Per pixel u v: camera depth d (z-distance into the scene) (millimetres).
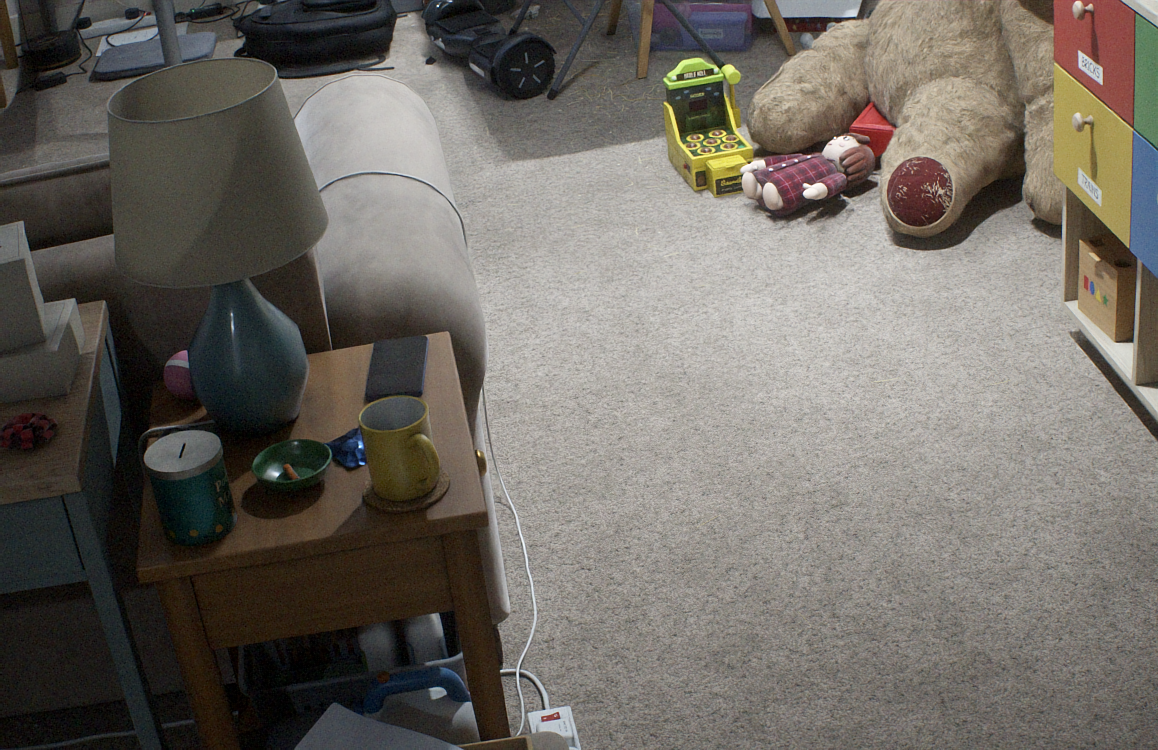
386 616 2093
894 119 4150
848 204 4097
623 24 5366
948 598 2798
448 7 5219
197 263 2012
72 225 2421
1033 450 3136
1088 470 3062
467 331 2485
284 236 2044
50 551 1990
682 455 3246
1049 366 3380
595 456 3273
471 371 2495
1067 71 3157
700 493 3133
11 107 5374
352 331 2447
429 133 3072
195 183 1980
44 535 1979
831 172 4065
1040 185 3790
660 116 4681
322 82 5202
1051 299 3609
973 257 3805
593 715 2648
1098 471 3055
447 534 2044
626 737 2597
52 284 2322
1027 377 3354
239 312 2149
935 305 3637
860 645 2722
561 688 2710
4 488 1920
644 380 3494
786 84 4300
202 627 2055
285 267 2351
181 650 2067
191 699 2103
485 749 2011
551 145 4582
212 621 2061
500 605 2702
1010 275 3717
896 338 3535
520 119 4764
